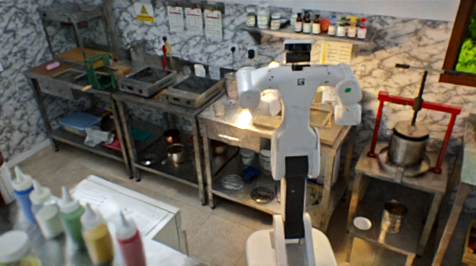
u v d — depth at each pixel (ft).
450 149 8.499
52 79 10.828
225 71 10.361
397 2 7.601
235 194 9.626
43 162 12.486
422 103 7.457
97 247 2.700
